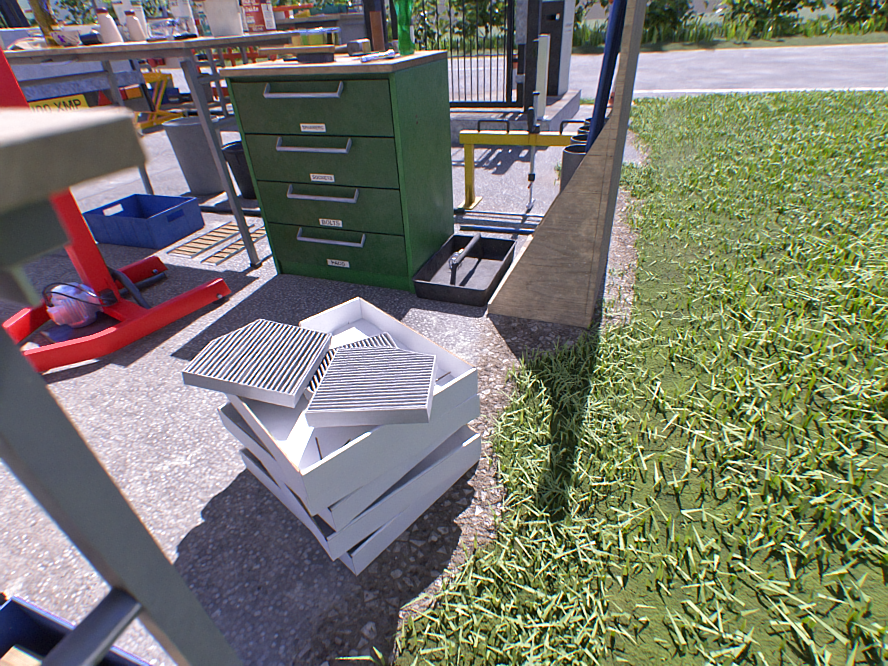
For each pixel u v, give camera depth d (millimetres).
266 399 832
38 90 3174
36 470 227
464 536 904
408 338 1008
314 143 1529
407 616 789
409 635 765
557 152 3250
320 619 793
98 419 1243
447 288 1602
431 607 799
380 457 797
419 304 1643
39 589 865
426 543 897
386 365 856
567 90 4396
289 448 800
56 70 3250
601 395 1208
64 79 2145
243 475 1059
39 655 676
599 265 1405
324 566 870
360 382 818
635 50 1301
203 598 834
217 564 886
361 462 754
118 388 1348
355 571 841
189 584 857
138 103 3989
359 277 1776
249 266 1987
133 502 1015
